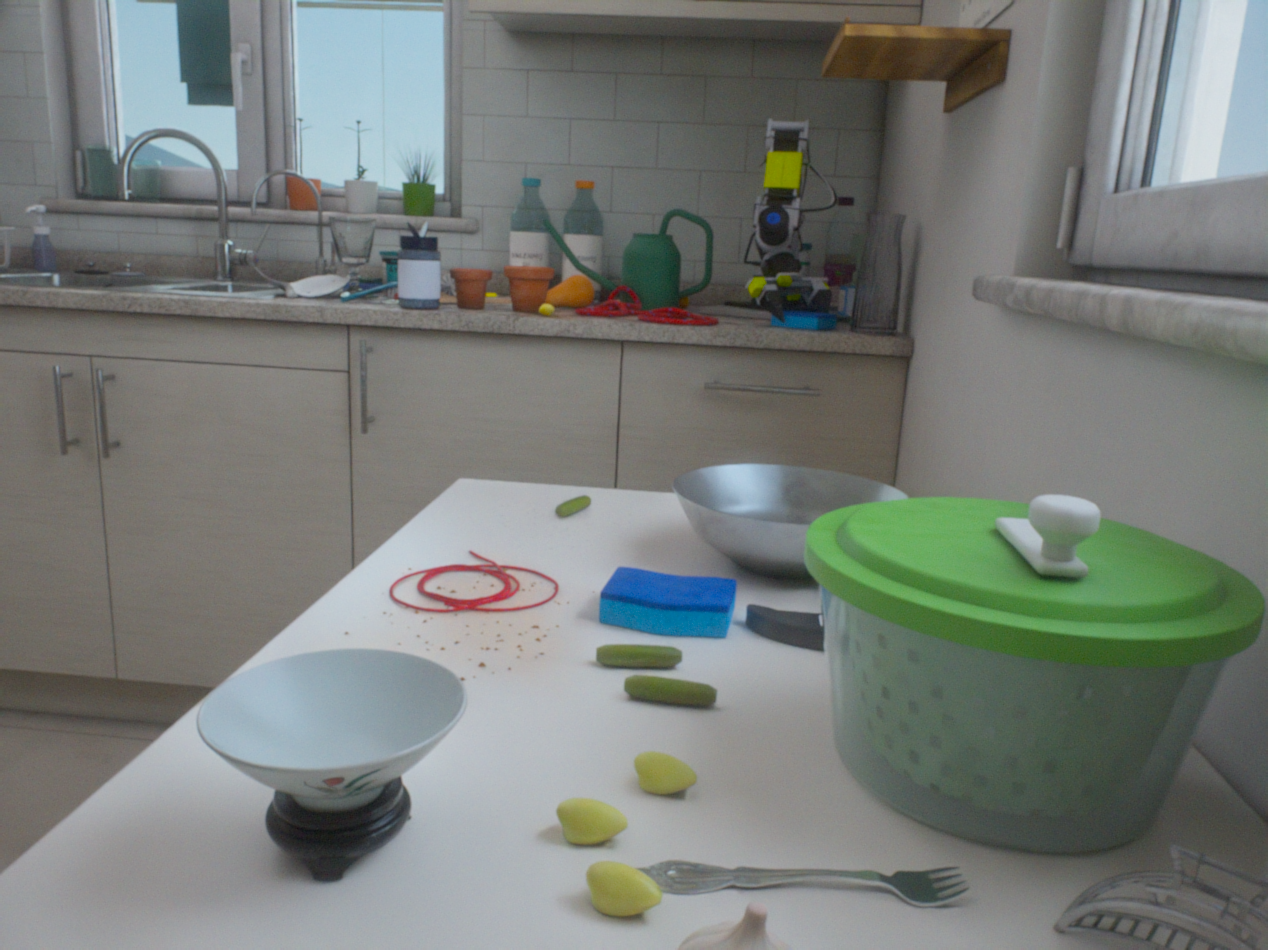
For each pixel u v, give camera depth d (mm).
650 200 2231
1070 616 447
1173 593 466
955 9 1509
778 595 835
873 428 1721
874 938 423
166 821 481
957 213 1402
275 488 1854
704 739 586
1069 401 901
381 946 404
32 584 1951
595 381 1749
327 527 1863
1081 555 515
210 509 1877
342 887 439
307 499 1853
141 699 2057
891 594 470
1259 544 574
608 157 2218
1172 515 685
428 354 1767
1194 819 527
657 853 475
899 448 1722
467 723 591
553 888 445
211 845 464
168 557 1909
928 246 1591
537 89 2199
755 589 847
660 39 2150
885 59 1336
